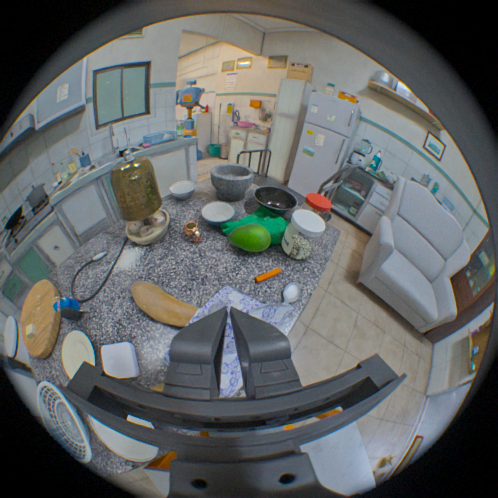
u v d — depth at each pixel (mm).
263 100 2047
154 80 907
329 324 1057
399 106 831
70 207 721
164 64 808
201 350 56
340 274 1412
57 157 574
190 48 1565
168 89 1122
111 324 221
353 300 1215
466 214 649
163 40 498
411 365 660
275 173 2491
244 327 80
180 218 460
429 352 674
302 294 334
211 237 420
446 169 742
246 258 386
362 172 1543
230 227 412
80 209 819
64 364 102
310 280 361
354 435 106
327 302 1193
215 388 59
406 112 808
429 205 841
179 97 1981
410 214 1040
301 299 325
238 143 2528
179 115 3481
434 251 895
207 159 3168
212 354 59
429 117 514
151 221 412
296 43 972
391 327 1000
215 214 478
